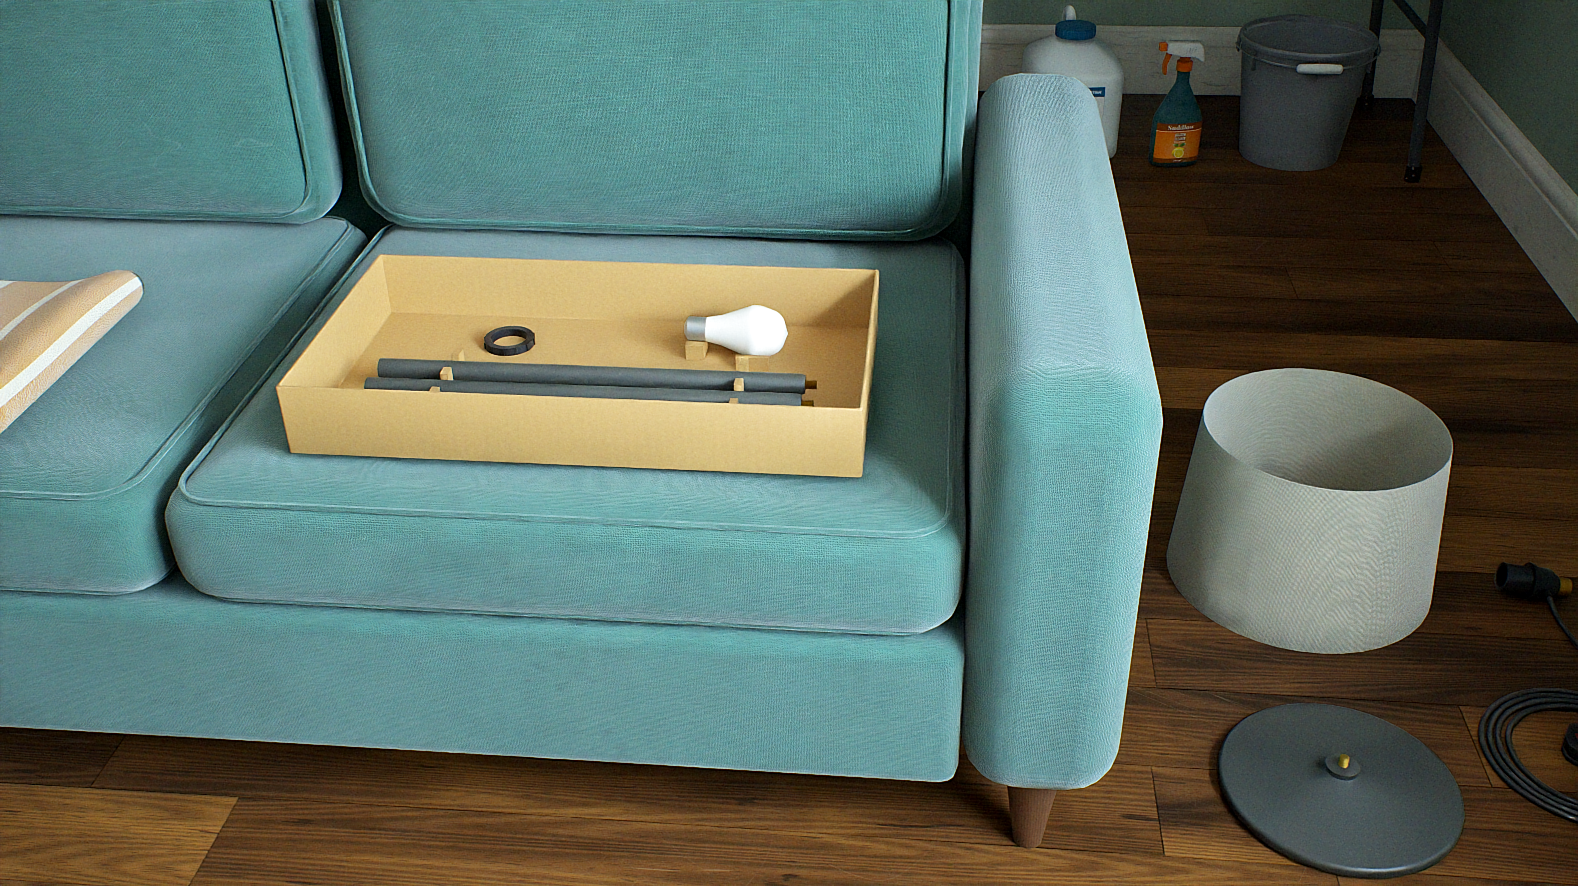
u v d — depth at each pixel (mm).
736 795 1694
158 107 1823
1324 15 3548
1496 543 2083
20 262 1863
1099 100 3217
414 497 1436
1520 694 1814
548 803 1688
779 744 1519
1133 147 3368
